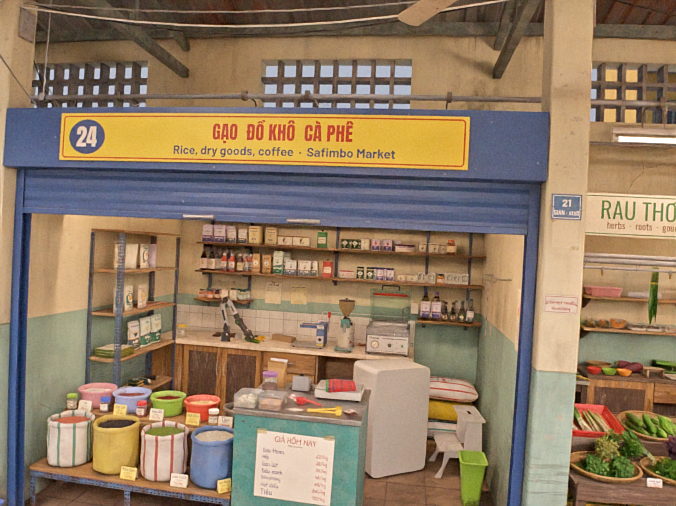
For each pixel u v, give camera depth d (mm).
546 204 2568
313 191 2851
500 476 3555
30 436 3400
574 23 2540
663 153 4866
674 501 2457
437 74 5172
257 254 5222
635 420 3033
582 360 4979
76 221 3798
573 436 2948
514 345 3378
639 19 4752
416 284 4937
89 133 2892
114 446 3198
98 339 4151
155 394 3681
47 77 5948
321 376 5050
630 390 4499
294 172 2738
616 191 4930
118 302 3939
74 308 3826
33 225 3351
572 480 2615
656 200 3196
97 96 3359
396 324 5078
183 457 3238
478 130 2601
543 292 2567
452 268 5157
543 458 2568
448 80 5157
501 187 2712
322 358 5053
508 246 3786
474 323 4922
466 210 2733
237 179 2919
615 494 2498
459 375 5149
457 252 5150
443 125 2612
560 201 2548
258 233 5204
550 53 2592
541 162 2557
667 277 4864
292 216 2868
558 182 2555
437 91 5173
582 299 4969
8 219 3067
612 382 4524
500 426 3682
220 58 5498
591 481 2592
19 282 3107
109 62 5716
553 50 2558
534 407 2578
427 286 5193
